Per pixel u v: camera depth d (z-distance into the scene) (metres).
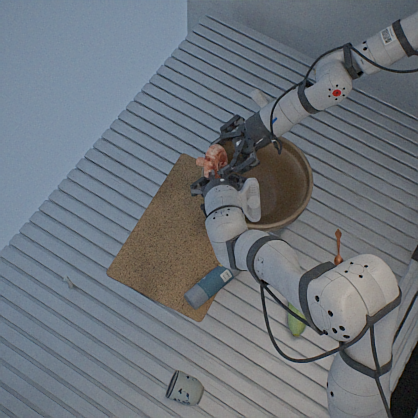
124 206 1.643
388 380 0.881
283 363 1.478
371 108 1.807
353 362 0.867
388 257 1.595
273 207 1.636
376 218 1.653
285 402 1.431
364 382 0.871
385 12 1.725
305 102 1.289
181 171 1.691
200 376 1.448
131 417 1.404
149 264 1.567
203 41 1.905
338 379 0.896
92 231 1.608
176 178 1.681
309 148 1.739
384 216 1.648
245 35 1.928
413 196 1.689
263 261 0.928
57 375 1.443
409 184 1.694
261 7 1.976
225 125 1.440
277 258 0.902
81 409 1.410
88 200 1.649
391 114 1.798
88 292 1.534
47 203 1.642
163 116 1.787
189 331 1.495
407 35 1.195
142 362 1.460
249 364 1.463
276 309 1.525
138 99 1.801
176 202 1.648
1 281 1.542
